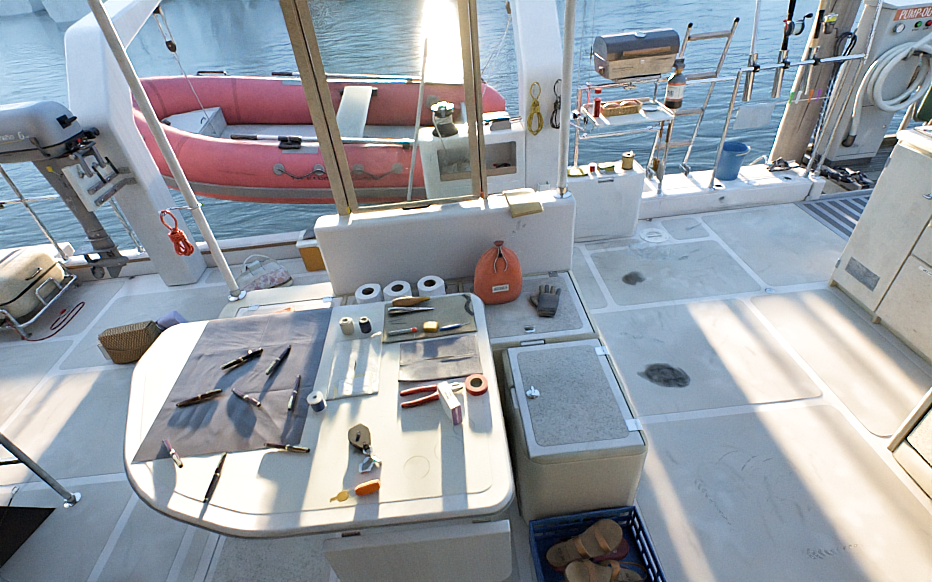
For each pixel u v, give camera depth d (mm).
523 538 1635
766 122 2943
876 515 1587
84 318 2934
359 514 1020
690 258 2848
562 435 1436
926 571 1445
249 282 2800
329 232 1926
